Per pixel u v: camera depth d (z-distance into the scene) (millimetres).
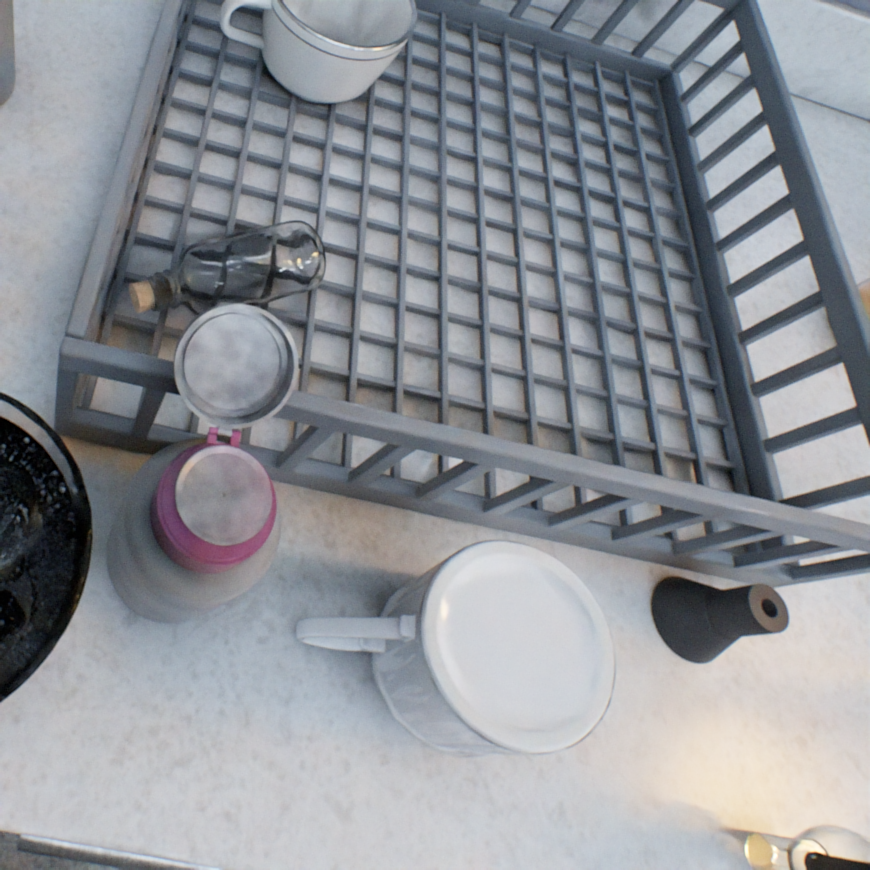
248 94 480
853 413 374
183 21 503
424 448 298
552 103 551
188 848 284
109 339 379
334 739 315
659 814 332
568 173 526
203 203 435
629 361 445
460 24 567
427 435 288
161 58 353
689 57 569
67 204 412
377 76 458
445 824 309
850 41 594
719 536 349
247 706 313
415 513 373
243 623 328
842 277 397
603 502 329
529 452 295
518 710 248
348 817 302
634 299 468
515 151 509
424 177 485
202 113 464
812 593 406
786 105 463
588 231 489
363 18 491
